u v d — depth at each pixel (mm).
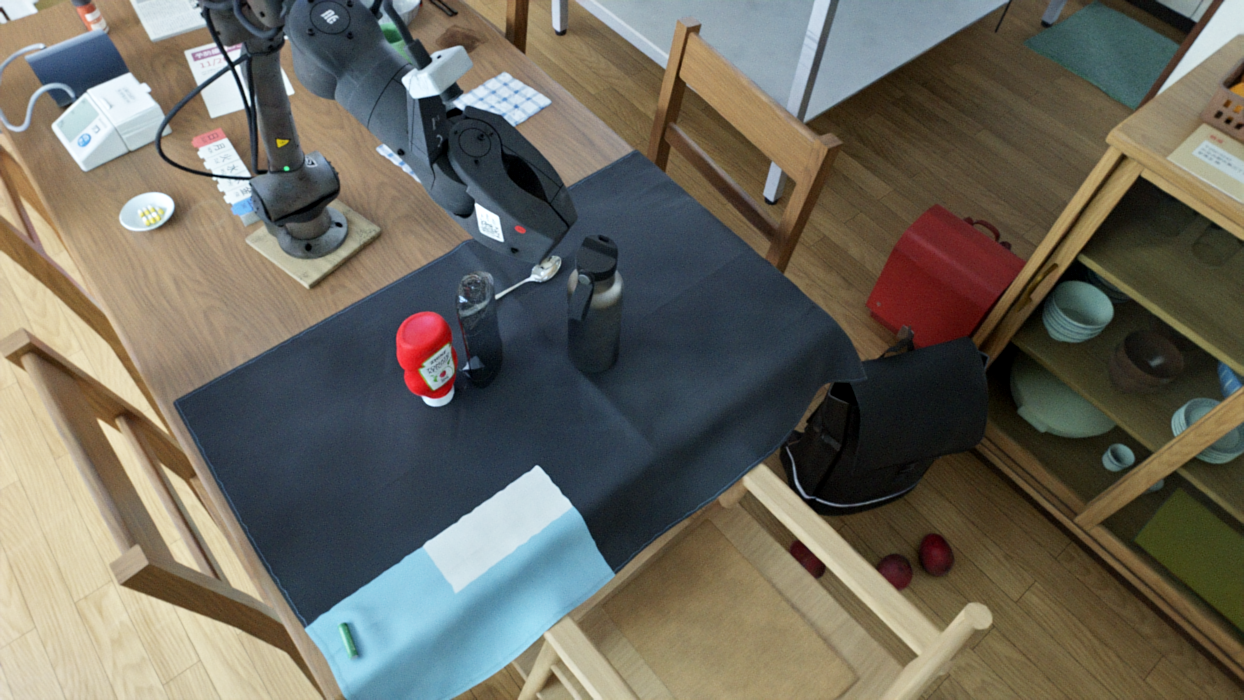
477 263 1236
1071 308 1603
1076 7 2952
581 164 1377
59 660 1543
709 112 2530
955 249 1811
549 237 653
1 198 2208
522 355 1150
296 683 1539
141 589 850
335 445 1058
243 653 1566
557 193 659
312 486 1025
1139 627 1665
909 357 1488
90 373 1906
